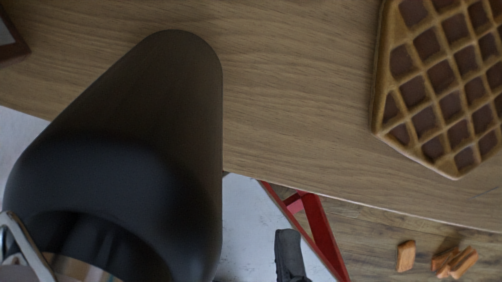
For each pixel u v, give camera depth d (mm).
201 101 158
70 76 272
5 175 743
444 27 260
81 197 84
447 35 262
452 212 347
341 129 303
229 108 291
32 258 56
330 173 318
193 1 258
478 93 283
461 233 1410
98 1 252
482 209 350
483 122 294
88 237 76
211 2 259
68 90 277
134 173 90
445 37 259
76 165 87
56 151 89
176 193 95
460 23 259
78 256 70
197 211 99
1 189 728
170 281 91
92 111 108
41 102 279
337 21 269
